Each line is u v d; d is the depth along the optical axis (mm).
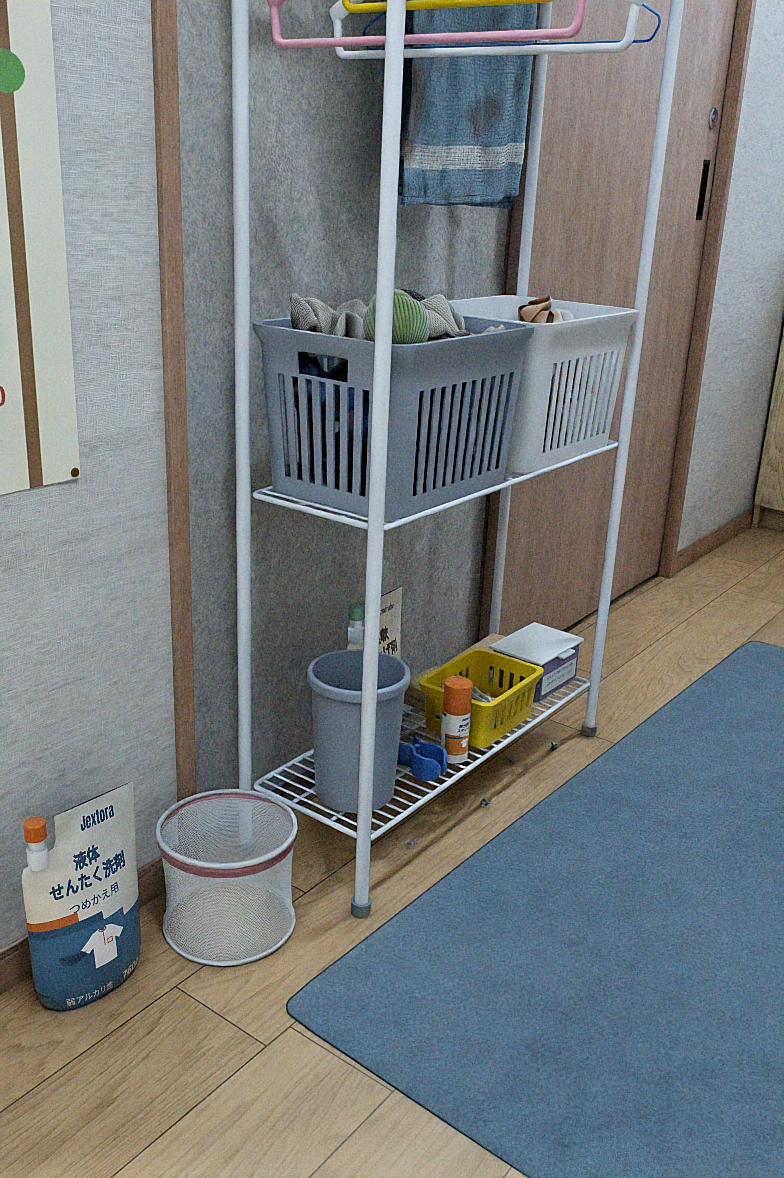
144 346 1211
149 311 1204
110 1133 1096
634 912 1463
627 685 2138
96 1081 1157
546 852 1584
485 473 1423
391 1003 1281
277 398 1325
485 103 1541
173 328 1225
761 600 2620
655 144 1587
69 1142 1084
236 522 1377
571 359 1522
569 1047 1229
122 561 1264
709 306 2499
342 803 1463
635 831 1647
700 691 2118
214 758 1587
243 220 1242
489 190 1597
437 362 1254
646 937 1415
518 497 2055
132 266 1171
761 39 2384
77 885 1220
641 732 1947
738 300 2668
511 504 2040
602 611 1848
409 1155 1088
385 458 1215
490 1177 1068
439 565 1963
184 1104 1134
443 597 2003
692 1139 1118
